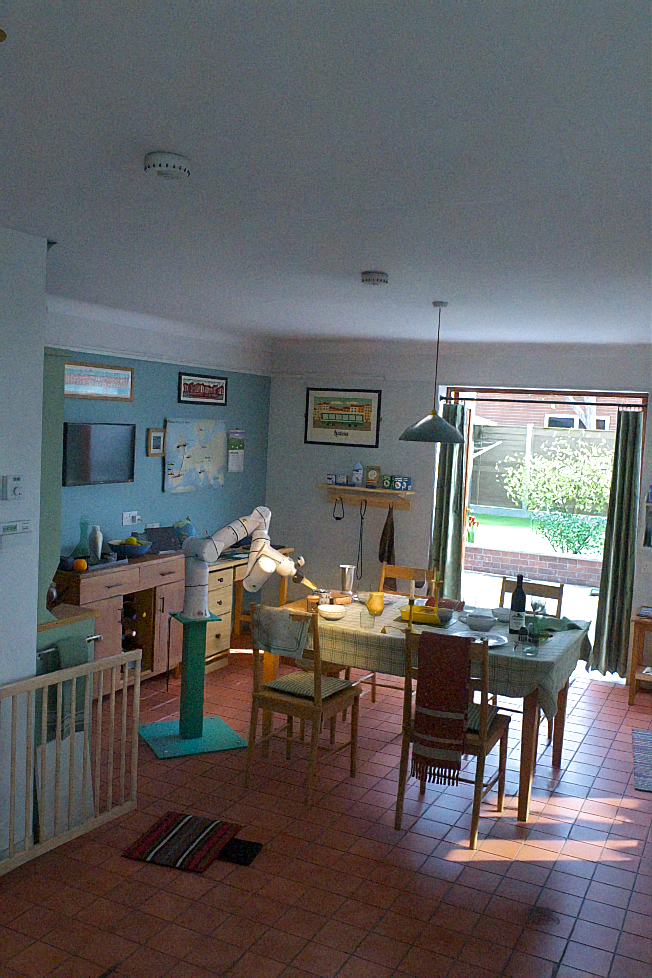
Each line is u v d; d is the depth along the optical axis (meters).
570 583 10.180
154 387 5.949
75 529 5.362
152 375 5.919
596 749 4.919
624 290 3.763
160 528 5.724
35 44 1.493
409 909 3.205
